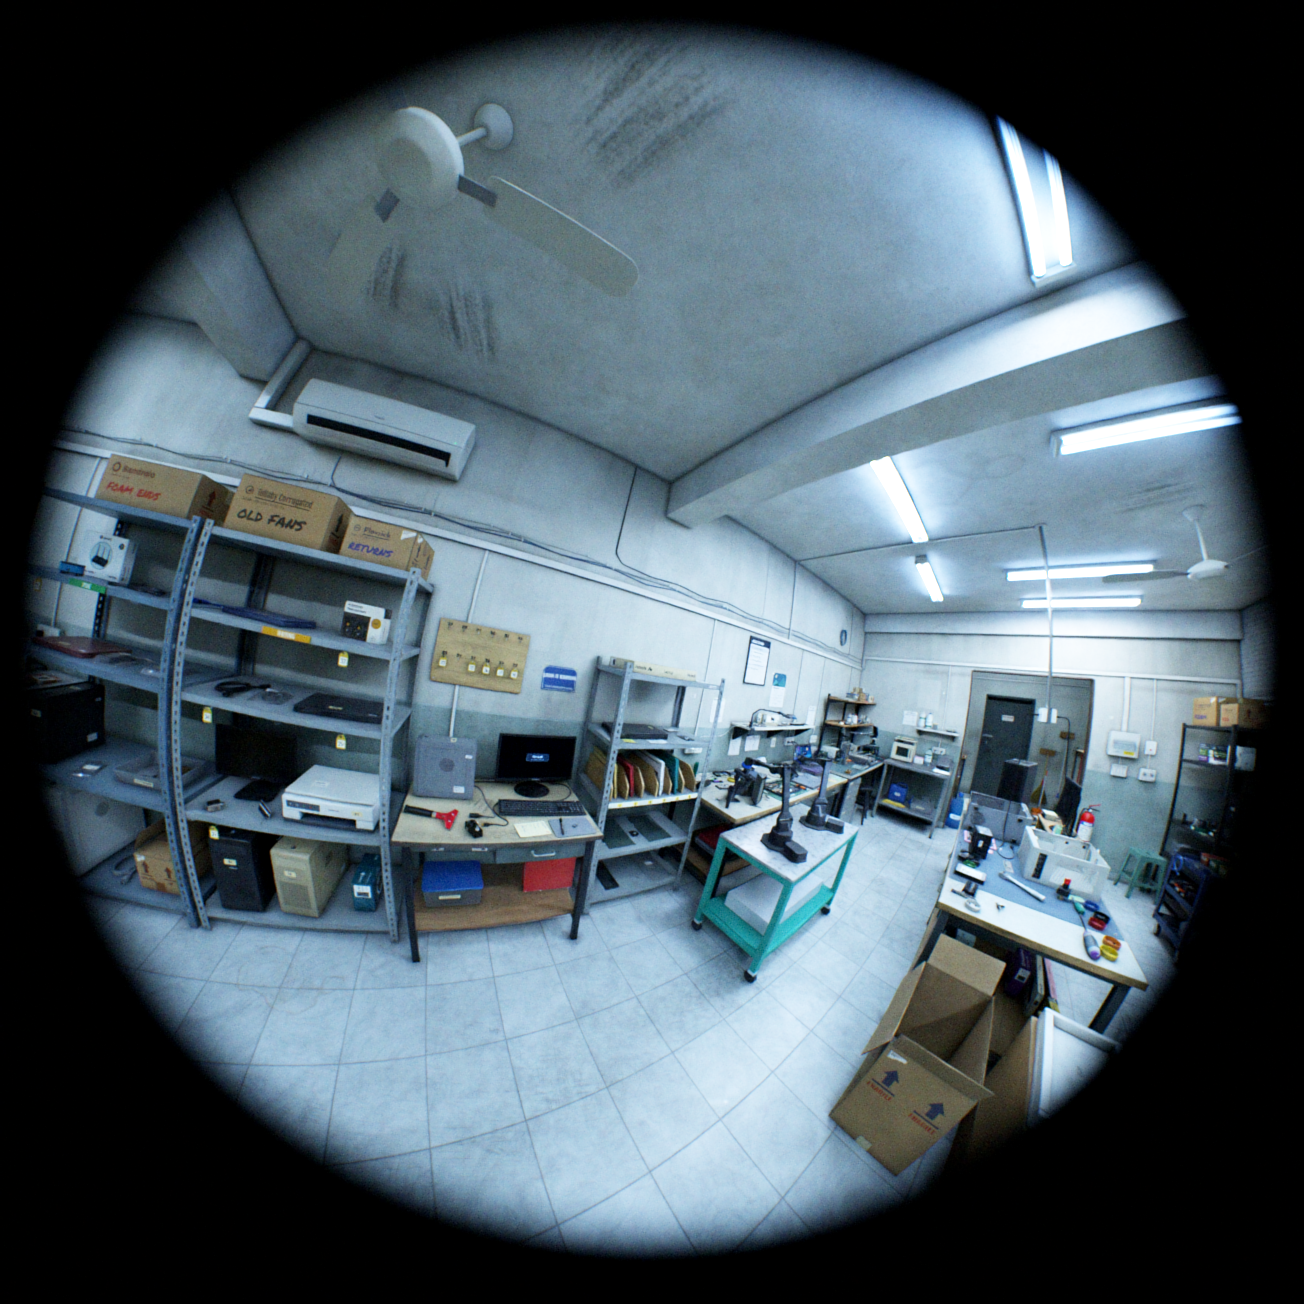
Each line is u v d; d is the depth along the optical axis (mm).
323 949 590
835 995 840
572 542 1736
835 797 2485
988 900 650
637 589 1958
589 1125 333
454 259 575
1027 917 494
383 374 1045
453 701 1402
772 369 995
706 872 1666
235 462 693
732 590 2466
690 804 2298
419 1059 391
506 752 1392
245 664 797
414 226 422
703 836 1940
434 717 1346
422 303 731
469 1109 299
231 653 766
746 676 2578
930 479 1276
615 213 472
